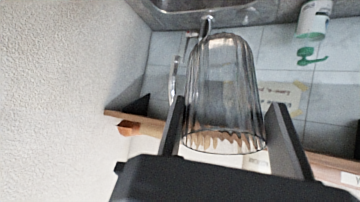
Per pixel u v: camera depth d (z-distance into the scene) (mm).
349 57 547
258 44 640
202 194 83
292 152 106
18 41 414
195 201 82
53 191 532
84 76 555
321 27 487
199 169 90
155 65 798
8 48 402
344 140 528
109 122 670
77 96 544
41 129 475
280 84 597
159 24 748
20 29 415
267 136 139
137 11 697
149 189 86
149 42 828
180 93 733
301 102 572
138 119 565
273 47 621
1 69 397
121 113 594
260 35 641
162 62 785
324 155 382
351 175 405
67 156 547
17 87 422
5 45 398
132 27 715
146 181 88
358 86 532
